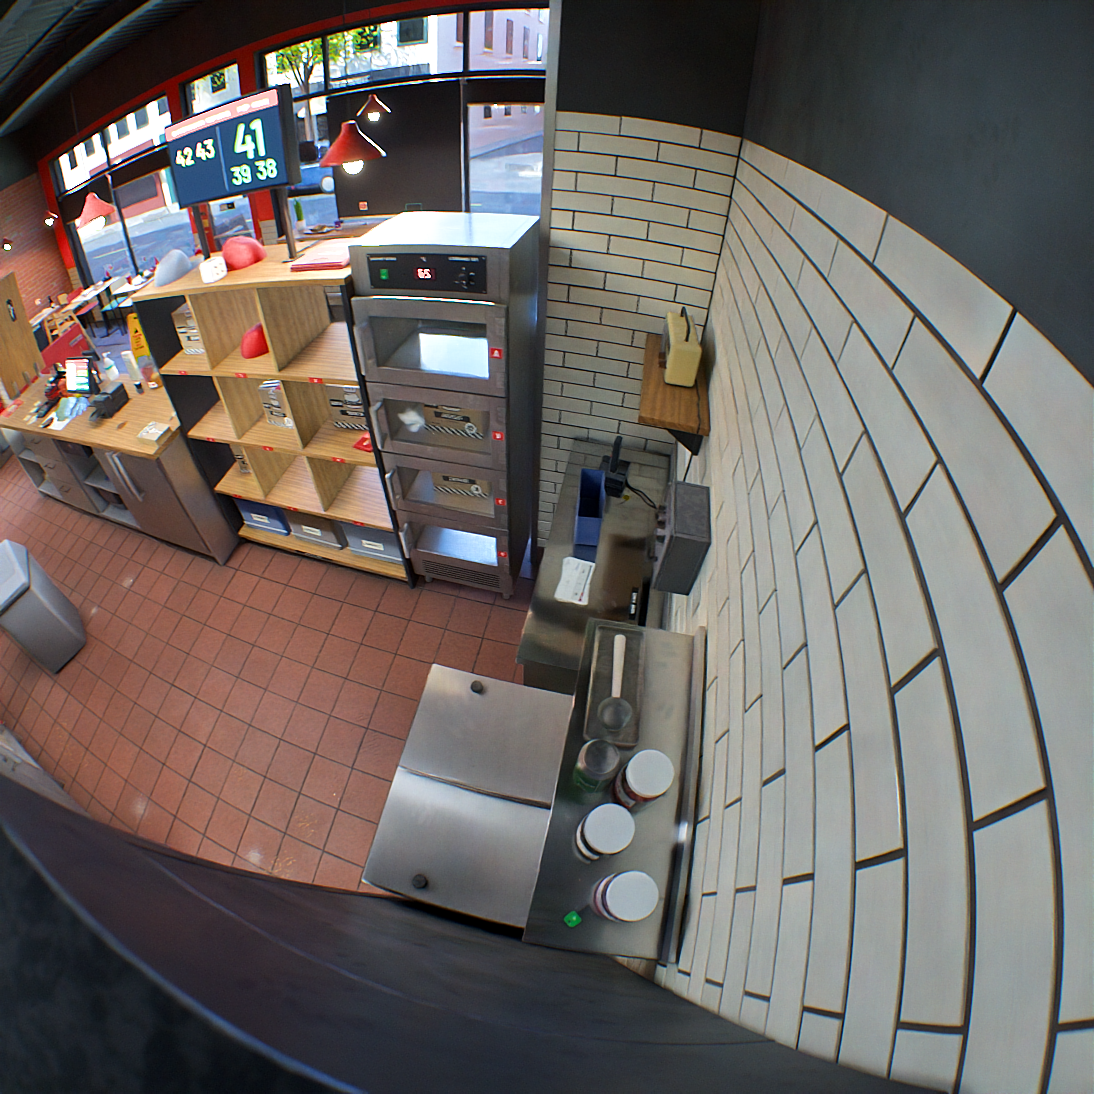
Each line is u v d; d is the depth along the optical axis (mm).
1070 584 150
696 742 791
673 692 897
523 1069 153
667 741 831
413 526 2319
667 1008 341
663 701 884
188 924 182
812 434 559
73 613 2099
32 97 1656
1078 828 100
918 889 196
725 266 1275
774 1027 258
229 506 2509
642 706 877
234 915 258
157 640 2197
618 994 404
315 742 1975
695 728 809
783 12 603
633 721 853
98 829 240
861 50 339
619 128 1158
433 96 3263
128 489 2108
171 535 2462
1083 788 107
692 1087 138
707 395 1352
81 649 2059
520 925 904
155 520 2388
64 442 2045
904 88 275
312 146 3662
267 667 2193
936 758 230
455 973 366
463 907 924
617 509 1753
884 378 384
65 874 125
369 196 4053
